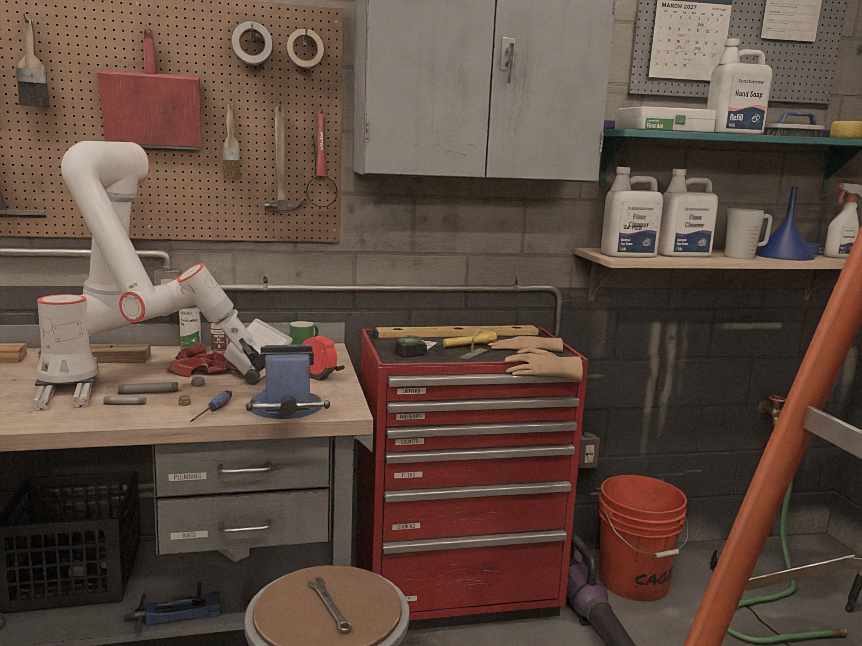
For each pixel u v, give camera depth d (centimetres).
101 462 259.5
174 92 229.1
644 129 240.3
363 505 264.4
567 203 273.3
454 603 252.2
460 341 250.8
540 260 276.3
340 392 214.5
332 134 247.8
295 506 199.6
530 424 240.4
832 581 297.7
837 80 284.6
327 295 262.4
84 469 258.8
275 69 239.5
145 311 188.9
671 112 240.8
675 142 276.7
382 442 233.1
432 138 227.3
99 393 205.5
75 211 236.9
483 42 223.9
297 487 198.5
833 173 289.4
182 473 190.9
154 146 235.0
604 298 285.5
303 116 244.6
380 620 160.8
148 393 207.0
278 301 259.3
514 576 254.8
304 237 253.8
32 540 251.0
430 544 242.0
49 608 226.4
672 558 277.6
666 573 277.3
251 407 173.9
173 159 239.3
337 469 200.8
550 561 256.4
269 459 195.0
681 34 264.0
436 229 265.2
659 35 262.4
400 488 237.9
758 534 105.6
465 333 265.9
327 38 240.6
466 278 271.9
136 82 225.9
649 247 258.1
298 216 251.7
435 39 220.7
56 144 231.4
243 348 204.2
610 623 245.7
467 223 267.1
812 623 270.5
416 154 227.4
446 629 256.2
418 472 237.9
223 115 239.4
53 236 237.3
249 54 236.8
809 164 290.5
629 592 277.4
